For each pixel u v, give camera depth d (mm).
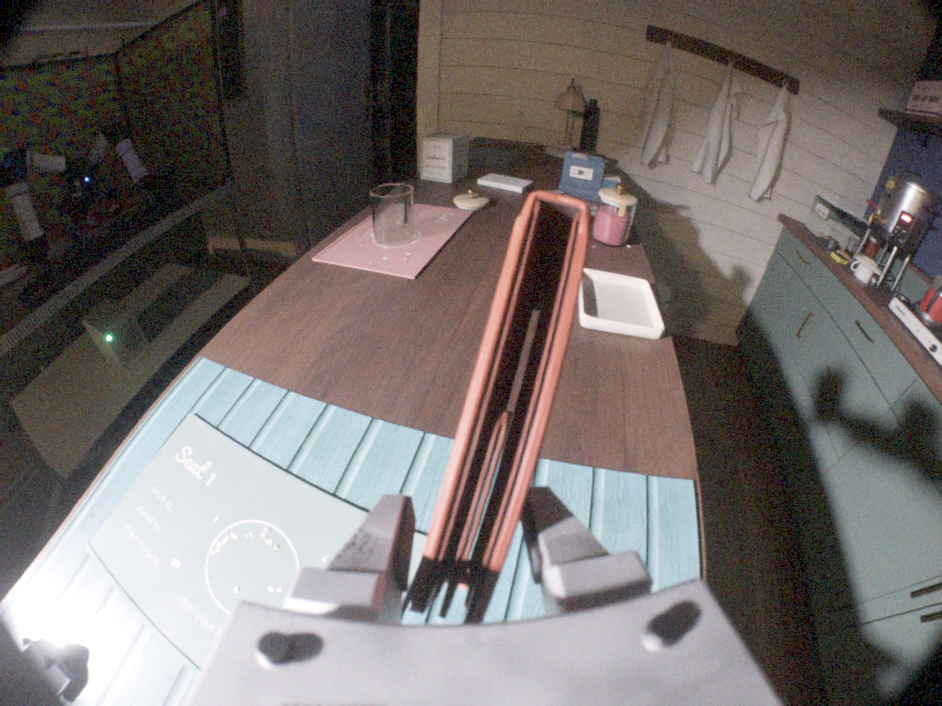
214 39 943
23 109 653
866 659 368
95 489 208
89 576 145
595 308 500
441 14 1214
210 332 1756
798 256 1221
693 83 1159
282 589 197
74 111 910
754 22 863
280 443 304
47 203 936
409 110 3198
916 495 442
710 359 1814
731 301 1757
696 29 992
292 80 1642
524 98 1424
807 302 1173
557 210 93
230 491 252
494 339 82
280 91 1611
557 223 99
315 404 345
